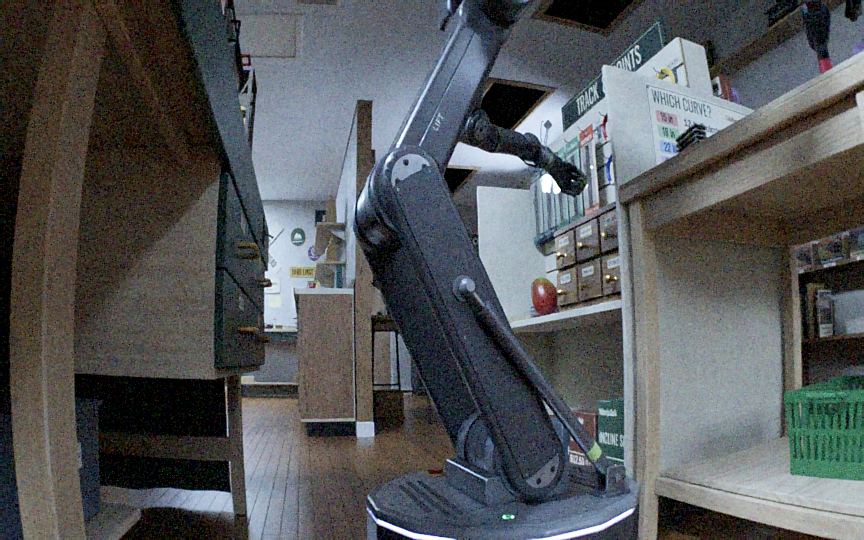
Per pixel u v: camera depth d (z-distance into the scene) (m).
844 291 2.546
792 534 1.086
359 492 2.101
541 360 2.689
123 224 0.801
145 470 1.676
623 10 3.647
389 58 4.445
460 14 0.966
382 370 8.633
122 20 0.426
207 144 0.853
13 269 0.335
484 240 2.671
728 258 1.556
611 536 0.753
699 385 1.478
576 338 2.455
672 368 1.454
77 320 0.762
